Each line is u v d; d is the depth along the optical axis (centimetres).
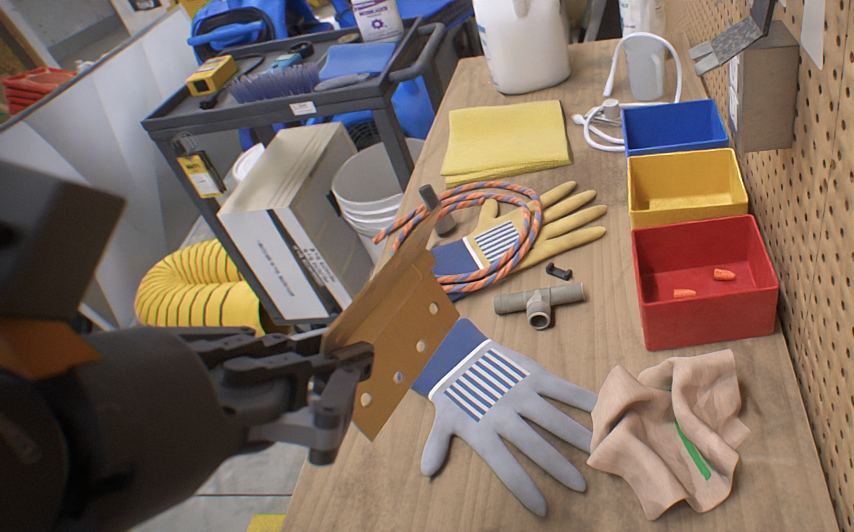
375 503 49.1
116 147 206.4
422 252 39.4
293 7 229.5
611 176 84.2
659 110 84.2
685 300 54.6
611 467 47.0
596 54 117.7
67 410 17.0
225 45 203.0
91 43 515.4
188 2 343.4
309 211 147.6
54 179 15.3
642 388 49.8
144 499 17.9
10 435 15.2
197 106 132.2
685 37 119.2
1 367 17.9
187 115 122.4
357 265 166.0
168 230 220.5
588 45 121.8
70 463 18.3
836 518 46.3
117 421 17.1
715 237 64.5
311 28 237.7
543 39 102.1
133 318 192.6
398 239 77.3
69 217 15.6
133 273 198.2
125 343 19.4
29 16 462.5
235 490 139.0
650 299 64.5
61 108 188.2
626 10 104.9
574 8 345.7
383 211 146.5
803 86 46.7
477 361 59.2
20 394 16.2
